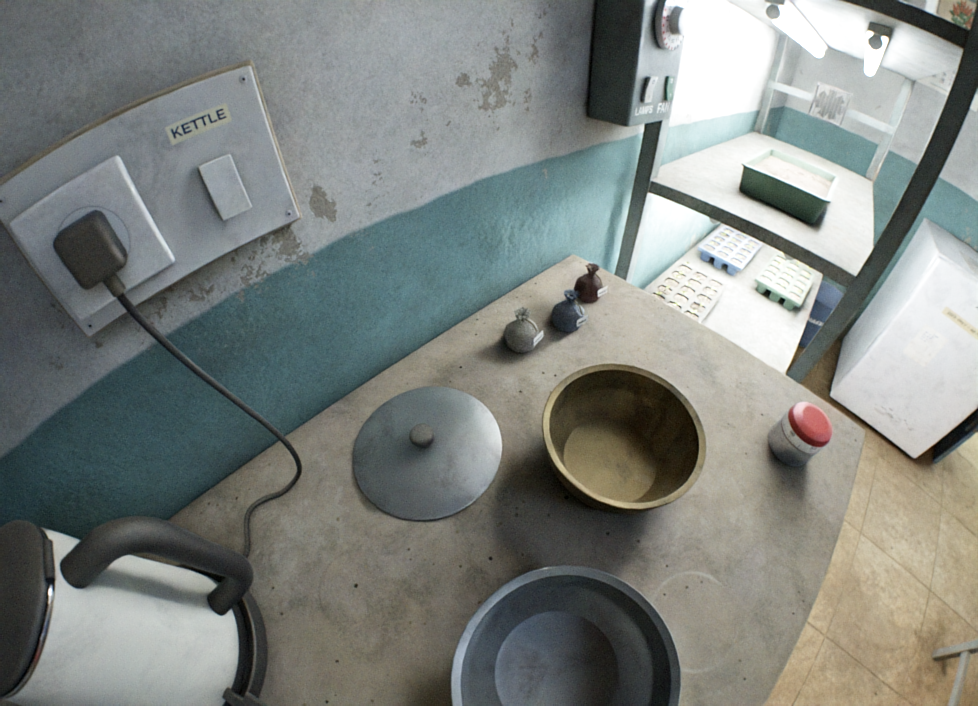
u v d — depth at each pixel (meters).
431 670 0.265
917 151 0.927
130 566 0.189
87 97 0.132
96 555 0.137
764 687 0.228
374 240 0.377
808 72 1.119
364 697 0.247
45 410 0.199
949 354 0.861
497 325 0.547
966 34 0.144
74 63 0.113
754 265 1.153
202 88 0.164
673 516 0.349
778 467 0.373
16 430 0.180
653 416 0.402
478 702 0.228
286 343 0.367
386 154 0.327
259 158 0.219
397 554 0.335
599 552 0.331
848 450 0.377
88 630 0.123
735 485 0.365
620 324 0.542
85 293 0.167
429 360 0.504
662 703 0.198
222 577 0.291
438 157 0.370
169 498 0.340
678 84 0.600
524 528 0.351
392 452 0.402
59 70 0.108
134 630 0.155
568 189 0.560
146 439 0.291
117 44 0.127
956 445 0.992
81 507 0.254
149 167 0.168
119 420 0.261
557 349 0.511
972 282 0.702
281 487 0.381
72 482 0.239
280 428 0.420
